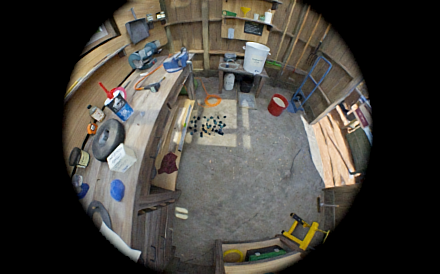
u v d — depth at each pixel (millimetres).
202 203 986
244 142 1368
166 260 393
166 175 933
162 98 548
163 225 512
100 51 344
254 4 707
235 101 1723
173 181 909
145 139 420
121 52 507
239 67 1400
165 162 968
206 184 1101
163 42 1108
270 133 1440
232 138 1393
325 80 1090
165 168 927
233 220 884
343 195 590
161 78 657
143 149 396
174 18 986
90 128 375
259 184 1096
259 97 1804
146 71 742
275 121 1550
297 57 1315
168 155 1017
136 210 279
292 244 468
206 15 937
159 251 360
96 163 326
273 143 1354
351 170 1000
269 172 1162
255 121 1536
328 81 1027
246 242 676
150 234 344
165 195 658
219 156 1272
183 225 830
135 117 485
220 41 1387
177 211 914
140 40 664
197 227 831
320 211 736
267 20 790
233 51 1537
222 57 1577
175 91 722
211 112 1596
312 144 1346
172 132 1158
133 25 498
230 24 1036
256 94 1714
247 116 1576
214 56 1667
